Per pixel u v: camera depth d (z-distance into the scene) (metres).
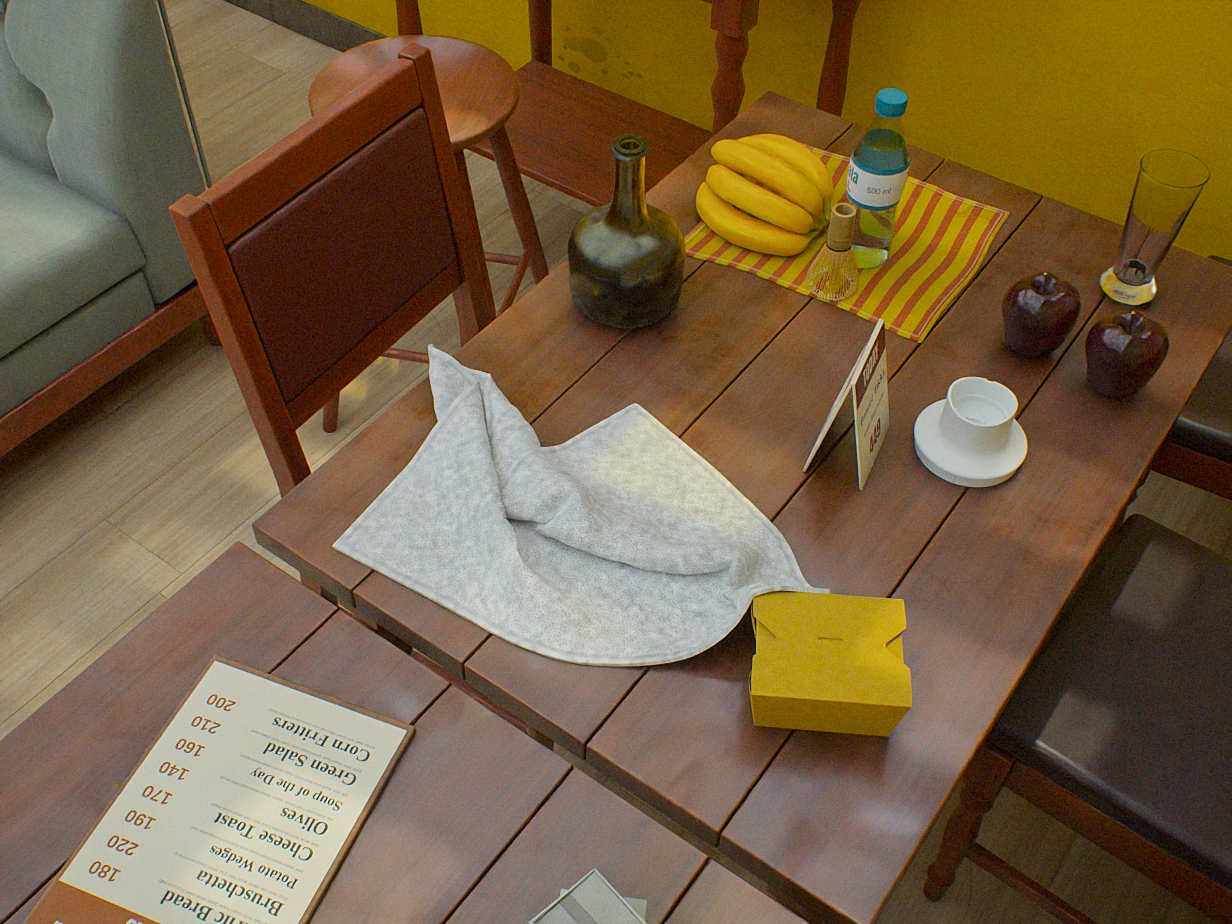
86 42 1.987
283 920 0.972
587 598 1.181
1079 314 1.460
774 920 0.983
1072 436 1.331
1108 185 2.222
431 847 1.021
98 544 2.190
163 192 2.178
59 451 2.334
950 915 1.764
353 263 1.614
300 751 1.069
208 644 1.149
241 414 2.402
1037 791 1.472
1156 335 1.309
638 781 1.064
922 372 1.394
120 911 0.975
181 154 2.173
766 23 2.444
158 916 0.973
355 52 2.058
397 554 1.214
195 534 2.207
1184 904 1.777
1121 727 1.441
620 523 1.219
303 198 1.508
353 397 2.434
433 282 1.774
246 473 2.302
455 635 1.158
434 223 1.724
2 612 2.094
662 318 1.450
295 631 1.159
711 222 1.534
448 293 1.811
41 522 2.222
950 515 1.258
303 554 1.219
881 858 1.018
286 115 3.077
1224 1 1.925
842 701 1.043
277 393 1.573
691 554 1.185
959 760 1.077
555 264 2.706
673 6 2.553
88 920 0.970
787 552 1.219
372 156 1.581
